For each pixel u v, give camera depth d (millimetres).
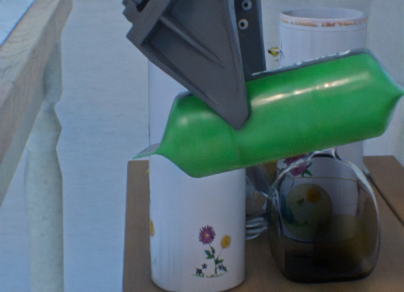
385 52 1926
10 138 839
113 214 2104
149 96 1250
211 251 1251
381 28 1956
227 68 641
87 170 2081
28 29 1139
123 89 2049
